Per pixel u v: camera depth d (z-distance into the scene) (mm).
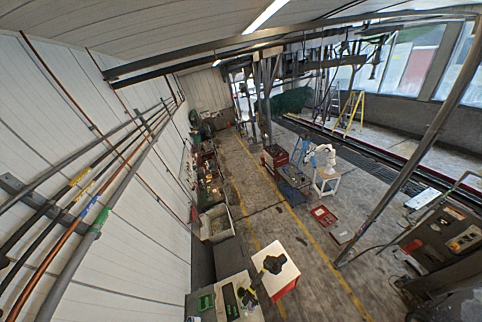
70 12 622
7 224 403
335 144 4811
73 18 675
